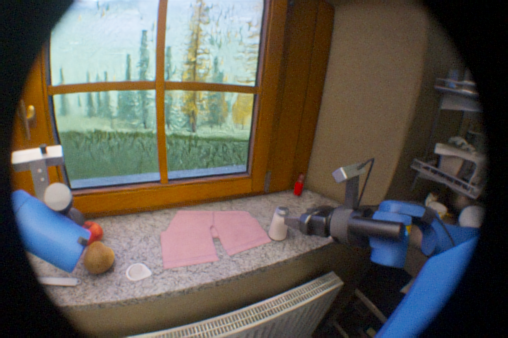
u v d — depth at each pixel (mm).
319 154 883
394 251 308
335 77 753
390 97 650
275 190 898
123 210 639
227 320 536
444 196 984
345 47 695
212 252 550
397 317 63
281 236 613
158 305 469
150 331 503
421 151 765
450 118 825
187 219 671
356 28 647
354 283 849
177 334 472
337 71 741
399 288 819
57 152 280
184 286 441
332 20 678
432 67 578
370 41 633
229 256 547
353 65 698
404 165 727
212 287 476
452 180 600
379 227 311
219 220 685
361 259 927
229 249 568
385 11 563
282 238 618
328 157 861
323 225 436
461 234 273
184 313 525
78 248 206
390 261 306
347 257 826
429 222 299
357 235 366
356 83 711
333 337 1025
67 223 214
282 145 815
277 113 742
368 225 329
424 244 327
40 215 186
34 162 249
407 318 58
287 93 730
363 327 875
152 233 589
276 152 817
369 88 687
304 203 841
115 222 605
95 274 416
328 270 794
